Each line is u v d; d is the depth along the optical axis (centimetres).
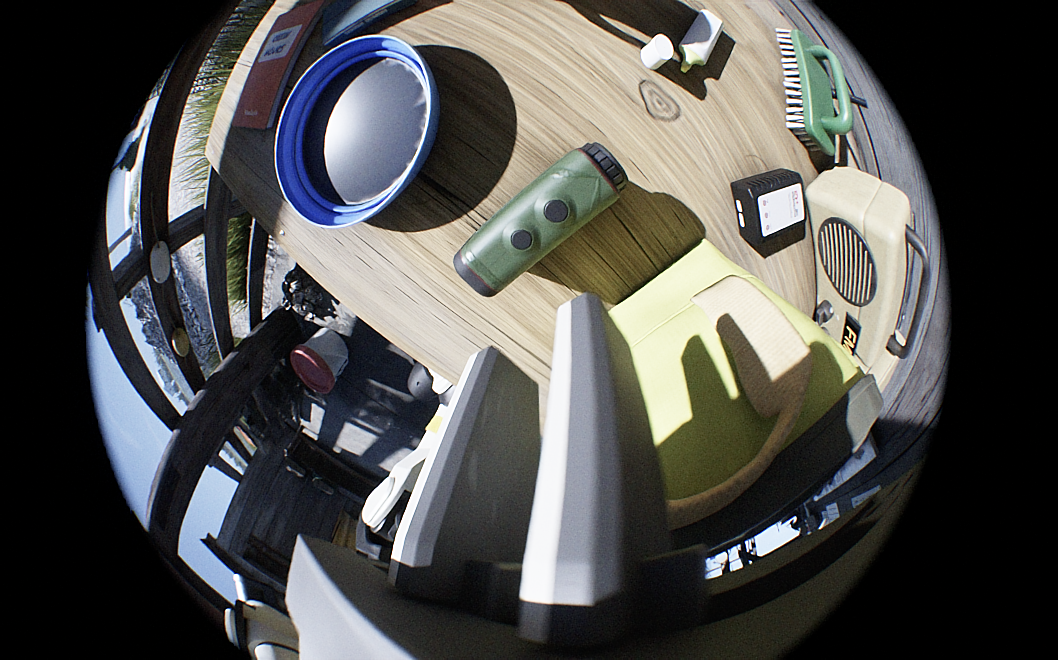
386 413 169.0
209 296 56.8
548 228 14.1
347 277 24.9
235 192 18.2
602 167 12.2
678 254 20.9
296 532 146.5
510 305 25.2
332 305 121.6
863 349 9.4
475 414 5.1
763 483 5.4
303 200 18.3
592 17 10.0
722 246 19.7
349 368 147.5
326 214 19.5
